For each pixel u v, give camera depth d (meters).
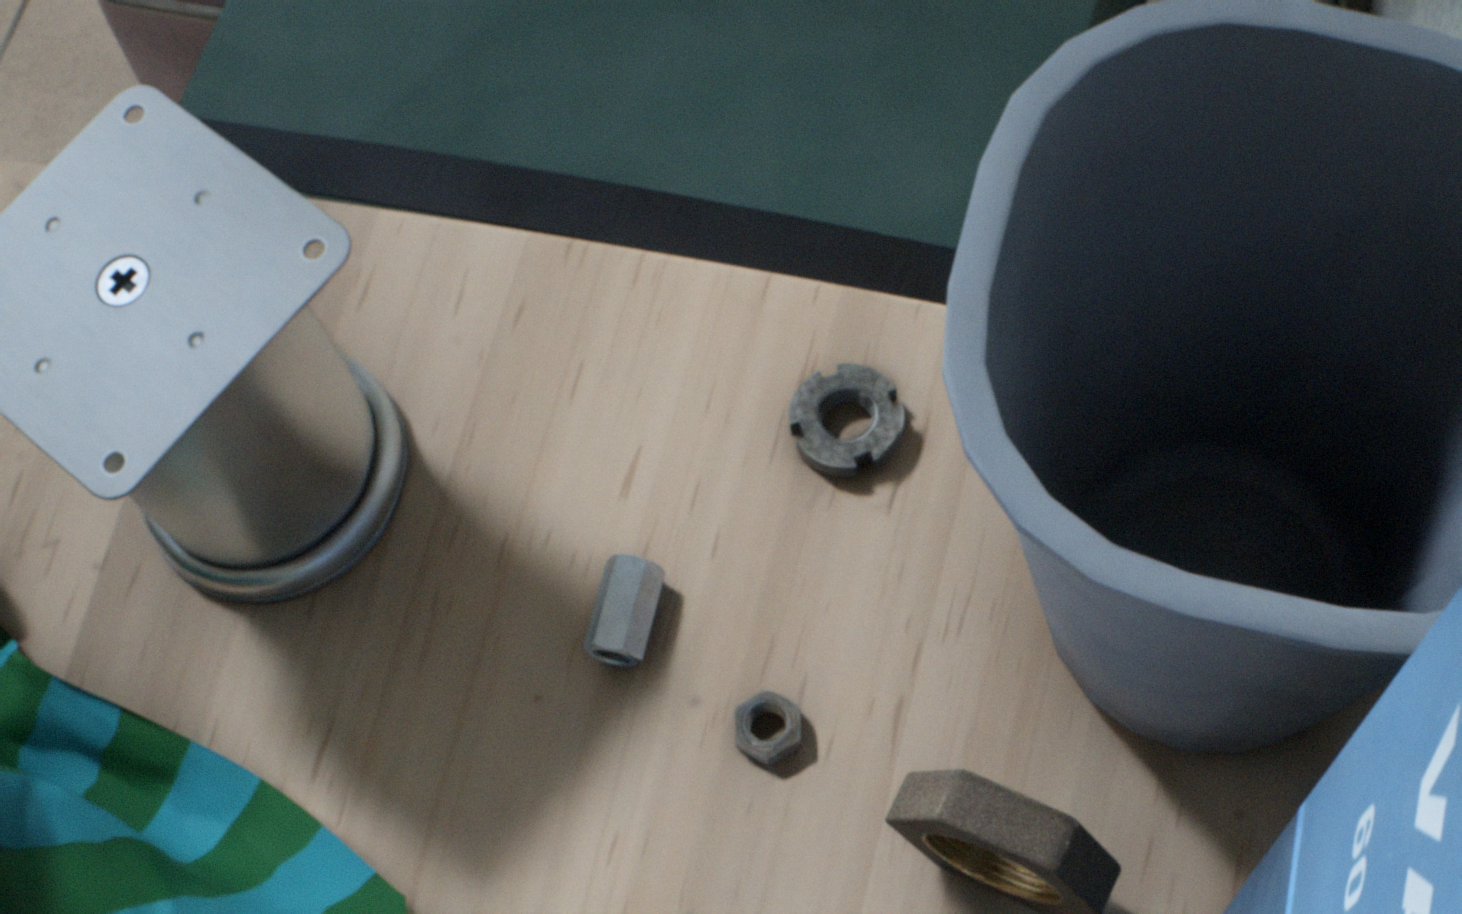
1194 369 0.428
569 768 0.450
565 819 0.447
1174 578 0.302
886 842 0.447
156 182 0.369
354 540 0.451
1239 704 0.380
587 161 0.856
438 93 0.863
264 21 0.871
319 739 0.450
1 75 1.312
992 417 0.307
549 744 0.451
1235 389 0.435
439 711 0.452
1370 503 0.441
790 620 0.457
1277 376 0.427
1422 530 0.416
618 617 0.443
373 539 0.457
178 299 0.363
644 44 0.869
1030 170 0.323
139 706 0.451
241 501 0.412
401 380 0.468
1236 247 0.385
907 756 0.451
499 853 0.445
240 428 0.386
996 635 0.457
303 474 0.419
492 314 0.472
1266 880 0.359
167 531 0.433
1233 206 0.373
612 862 0.445
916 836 0.425
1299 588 0.455
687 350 0.470
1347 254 0.380
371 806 0.447
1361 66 0.329
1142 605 0.305
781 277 0.475
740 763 0.450
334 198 0.851
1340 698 0.375
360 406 0.440
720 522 0.462
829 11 0.873
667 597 0.458
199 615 0.456
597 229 0.847
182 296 0.363
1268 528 0.458
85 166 0.369
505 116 0.860
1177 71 0.333
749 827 0.447
